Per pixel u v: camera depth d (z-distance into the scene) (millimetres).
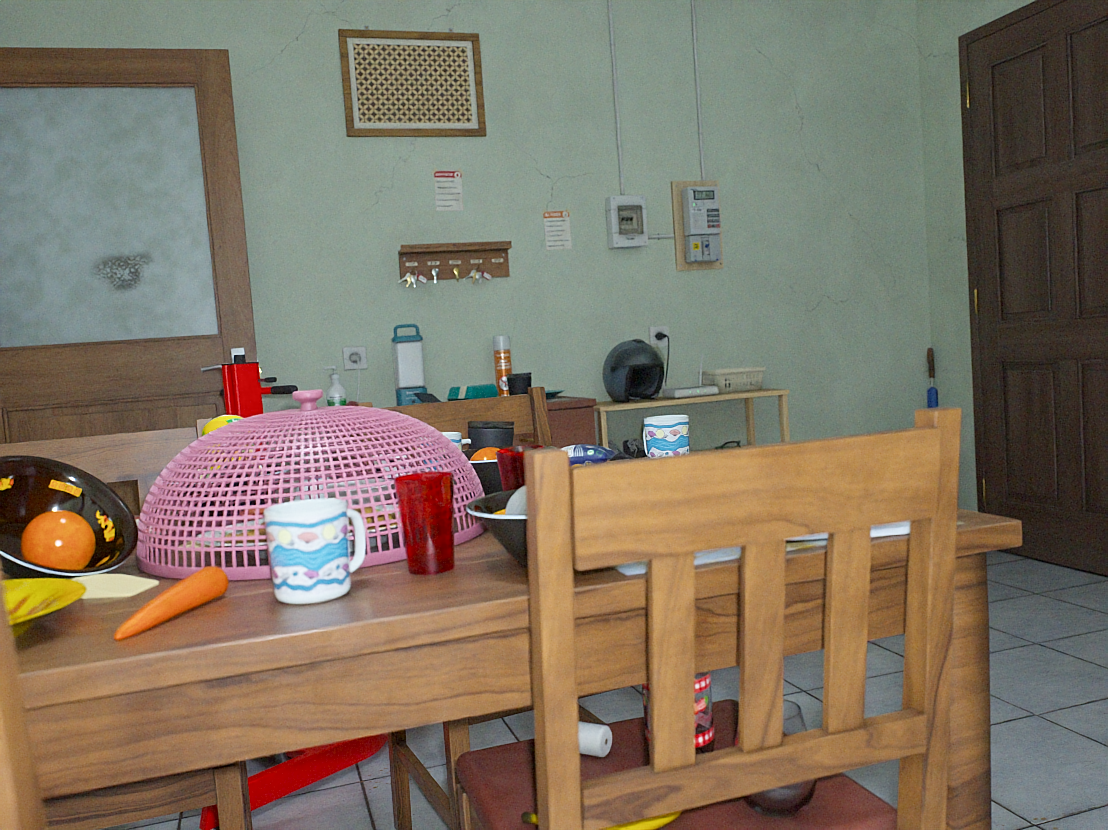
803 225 4022
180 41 3247
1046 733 2218
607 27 3715
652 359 3529
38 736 820
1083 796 1919
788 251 4005
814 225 4038
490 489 1500
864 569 876
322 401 3445
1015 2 3629
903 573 1089
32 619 866
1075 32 3386
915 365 4227
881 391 4179
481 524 1230
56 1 3126
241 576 1056
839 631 879
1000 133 3755
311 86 3385
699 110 3833
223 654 818
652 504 790
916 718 922
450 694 931
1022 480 3808
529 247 3658
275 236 3370
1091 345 3433
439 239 3550
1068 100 3435
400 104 3475
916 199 4190
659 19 3780
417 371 3392
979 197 3883
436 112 3517
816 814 1020
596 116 3717
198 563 1169
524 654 953
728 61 3881
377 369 3501
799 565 990
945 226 4096
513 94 3612
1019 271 3726
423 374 3403
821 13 4003
